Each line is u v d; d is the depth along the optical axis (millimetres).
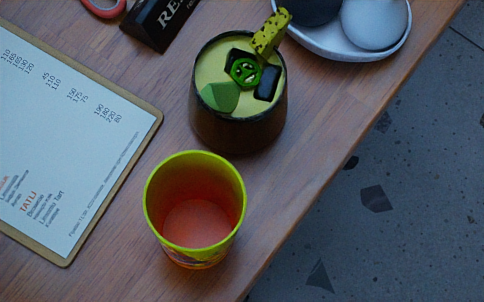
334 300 1780
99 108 1063
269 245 1042
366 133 1084
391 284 1789
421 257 1801
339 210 1817
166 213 1037
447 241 1809
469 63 1887
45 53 1075
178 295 1028
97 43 1087
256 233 1044
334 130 1071
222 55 999
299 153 1065
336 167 1062
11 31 1081
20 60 1073
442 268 1797
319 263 1794
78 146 1053
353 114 1076
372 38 1054
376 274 1792
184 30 1093
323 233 1807
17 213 1035
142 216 1045
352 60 1076
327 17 1068
